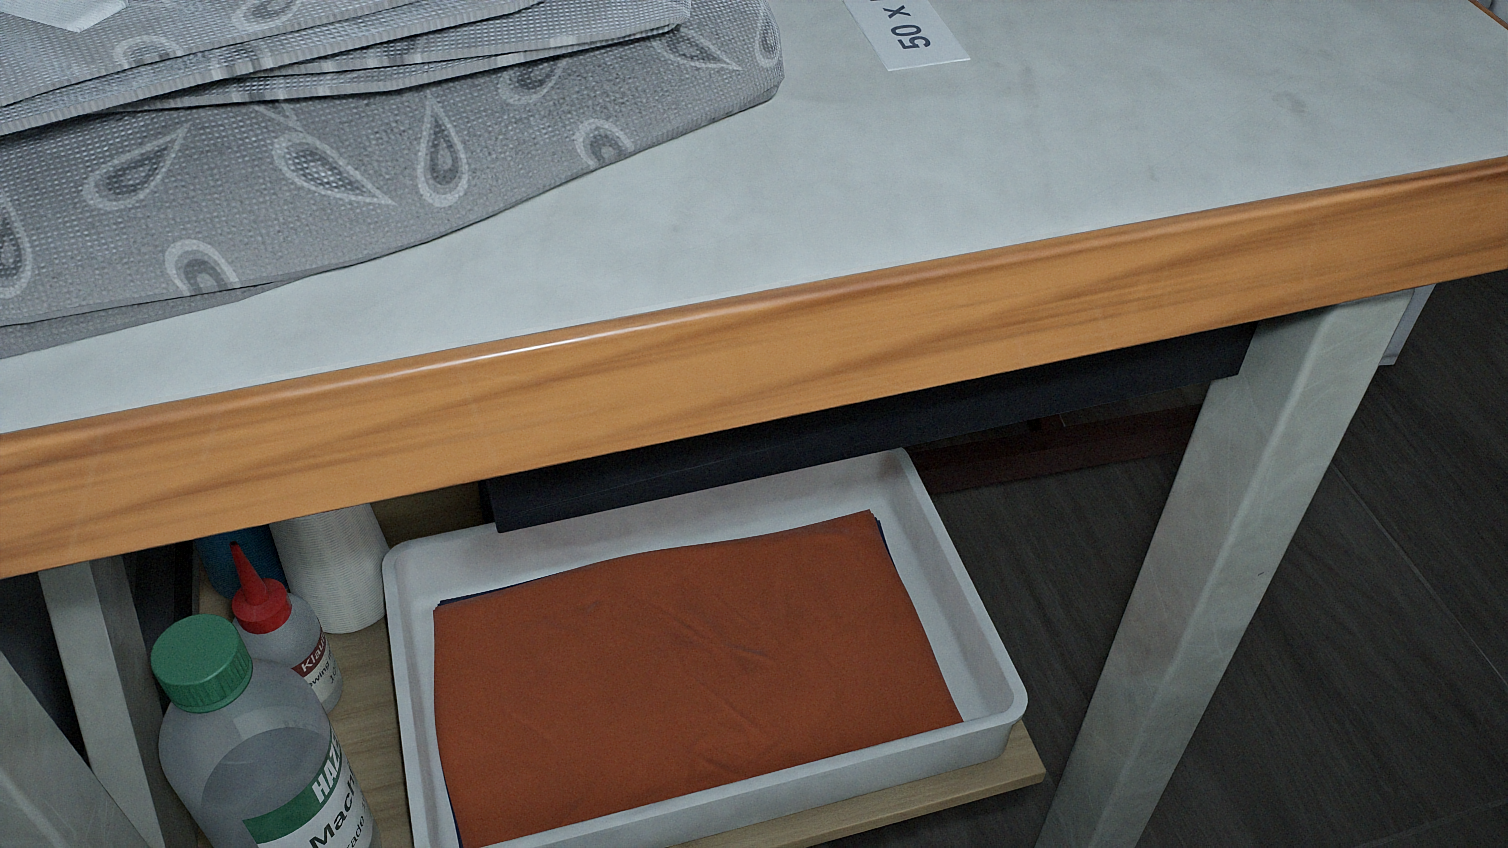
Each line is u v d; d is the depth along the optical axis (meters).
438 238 0.307
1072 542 1.234
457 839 0.640
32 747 0.393
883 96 0.351
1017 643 1.154
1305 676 1.131
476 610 0.730
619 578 0.747
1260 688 1.123
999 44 0.371
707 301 0.293
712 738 0.675
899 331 0.311
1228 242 0.322
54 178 0.283
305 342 0.282
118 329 0.281
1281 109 0.349
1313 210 0.323
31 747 0.392
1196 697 0.562
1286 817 1.039
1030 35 0.374
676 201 0.318
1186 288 0.330
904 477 0.752
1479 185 0.334
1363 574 1.210
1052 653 1.147
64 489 0.272
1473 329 1.451
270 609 0.630
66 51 0.257
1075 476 1.293
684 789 0.655
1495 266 0.362
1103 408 1.359
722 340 0.296
